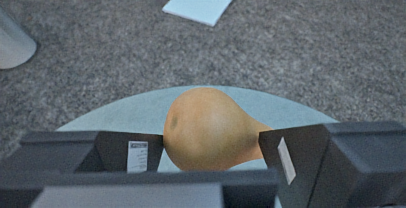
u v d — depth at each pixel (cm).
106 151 6.9
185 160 12.7
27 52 177.2
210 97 13.4
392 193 5.3
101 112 37.7
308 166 7.5
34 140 6.2
